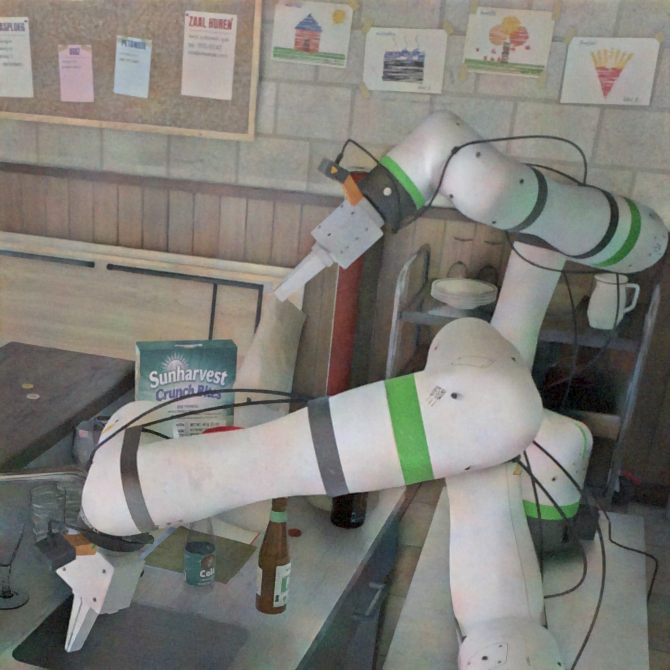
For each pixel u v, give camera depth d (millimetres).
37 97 4839
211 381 2386
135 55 4608
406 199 1925
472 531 1556
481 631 1583
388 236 4580
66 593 2071
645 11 3928
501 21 4095
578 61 4065
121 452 1399
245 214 4749
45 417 2317
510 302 2300
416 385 1298
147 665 2109
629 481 4603
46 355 2655
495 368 1284
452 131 1876
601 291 3949
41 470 1766
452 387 1281
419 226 4519
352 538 2298
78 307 5155
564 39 4048
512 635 1544
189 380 2376
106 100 4737
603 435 4632
